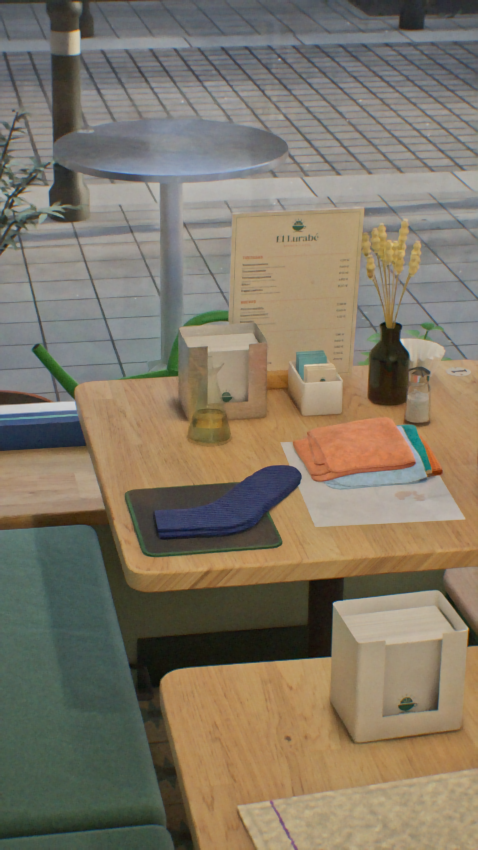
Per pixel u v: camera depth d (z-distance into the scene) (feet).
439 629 6.380
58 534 9.951
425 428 9.065
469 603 9.353
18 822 7.447
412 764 6.234
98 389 9.521
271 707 6.573
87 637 8.879
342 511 8.140
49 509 10.205
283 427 9.058
